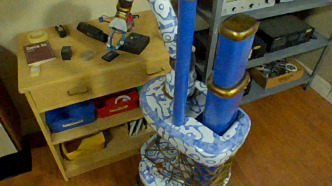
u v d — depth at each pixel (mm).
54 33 1473
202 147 995
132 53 1342
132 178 1716
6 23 1424
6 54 1528
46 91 1199
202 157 1000
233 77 900
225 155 996
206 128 1052
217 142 1006
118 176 1723
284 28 1938
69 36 1454
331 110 2246
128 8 1278
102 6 1599
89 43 1407
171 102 1155
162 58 1357
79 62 1278
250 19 842
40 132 1967
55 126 1432
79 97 1302
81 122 1496
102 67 1254
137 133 1854
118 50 1366
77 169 1654
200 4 1610
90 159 1697
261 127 2079
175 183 1422
